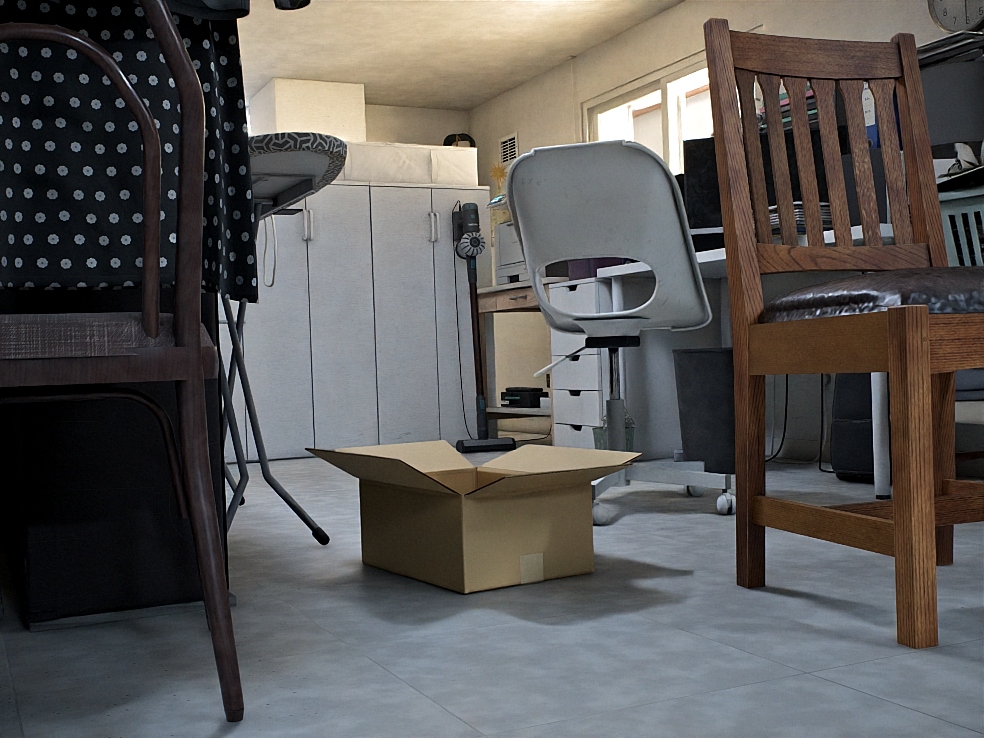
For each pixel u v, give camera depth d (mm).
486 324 5344
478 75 6561
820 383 3997
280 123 6447
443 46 5926
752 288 1941
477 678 1469
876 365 1591
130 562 1873
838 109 3918
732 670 1465
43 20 1578
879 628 1654
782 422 4242
